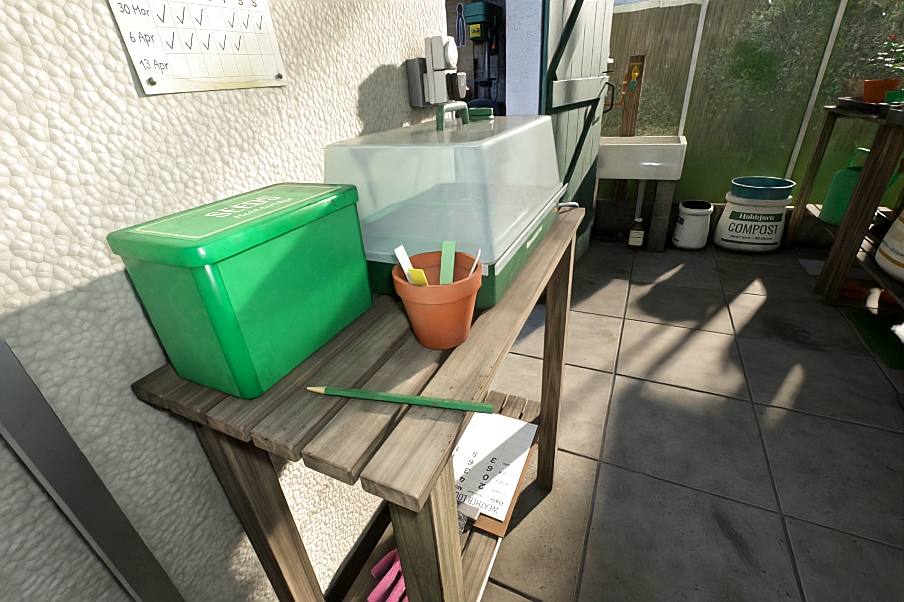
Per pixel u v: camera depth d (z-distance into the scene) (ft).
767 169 8.257
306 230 1.279
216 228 1.086
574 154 6.827
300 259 1.274
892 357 5.083
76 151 1.167
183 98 1.408
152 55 1.299
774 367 5.101
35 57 1.063
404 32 2.516
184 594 1.696
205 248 0.979
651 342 5.749
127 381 1.378
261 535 1.737
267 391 1.240
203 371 1.228
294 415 1.137
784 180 7.921
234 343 1.111
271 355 1.225
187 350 1.211
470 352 1.348
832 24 6.988
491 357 1.315
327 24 1.946
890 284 5.110
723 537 3.310
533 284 1.763
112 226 1.274
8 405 0.923
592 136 7.194
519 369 5.424
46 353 1.172
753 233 7.969
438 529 1.135
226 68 1.524
